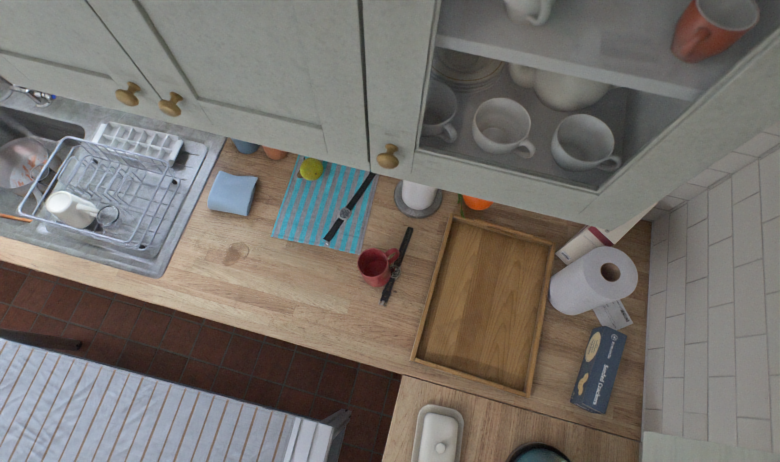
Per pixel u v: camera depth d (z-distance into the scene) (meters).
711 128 0.437
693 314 0.984
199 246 1.219
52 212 1.130
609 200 0.614
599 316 1.158
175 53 0.578
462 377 1.084
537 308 1.156
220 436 1.071
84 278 1.183
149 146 1.303
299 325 1.143
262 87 0.598
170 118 0.756
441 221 1.253
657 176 0.534
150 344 1.998
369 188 1.286
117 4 0.505
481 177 0.651
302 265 1.202
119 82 0.677
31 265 1.195
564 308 1.125
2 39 0.666
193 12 0.495
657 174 0.530
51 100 1.333
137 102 0.668
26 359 1.132
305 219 1.248
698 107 0.421
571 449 1.044
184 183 1.294
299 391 1.932
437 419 1.014
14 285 2.091
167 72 0.612
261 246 1.221
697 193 1.080
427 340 1.124
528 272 1.192
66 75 0.702
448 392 1.087
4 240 1.220
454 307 1.155
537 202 0.676
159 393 1.105
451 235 1.228
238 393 1.926
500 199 0.708
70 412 1.088
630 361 1.118
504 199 0.704
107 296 2.076
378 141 0.633
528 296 1.168
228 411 1.092
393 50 0.455
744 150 0.900
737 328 0.847
